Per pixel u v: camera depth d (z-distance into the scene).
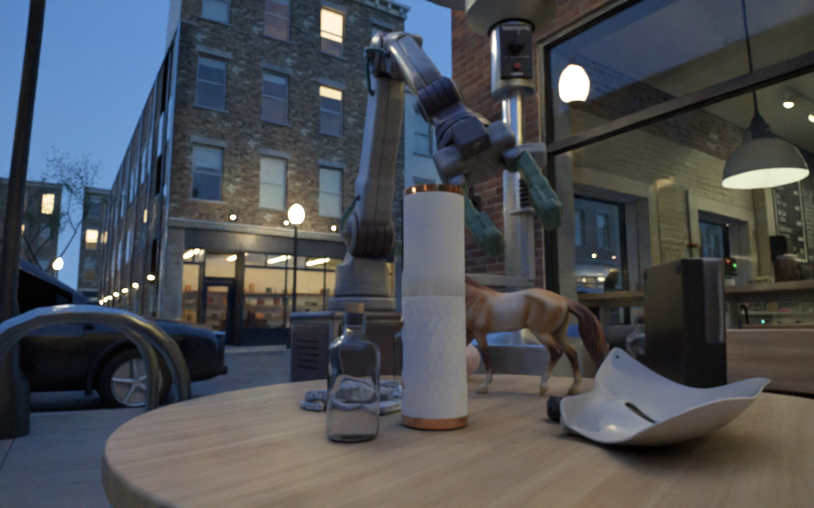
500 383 0.738
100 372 5.140
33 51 3.966
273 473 0.302
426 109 0.633
